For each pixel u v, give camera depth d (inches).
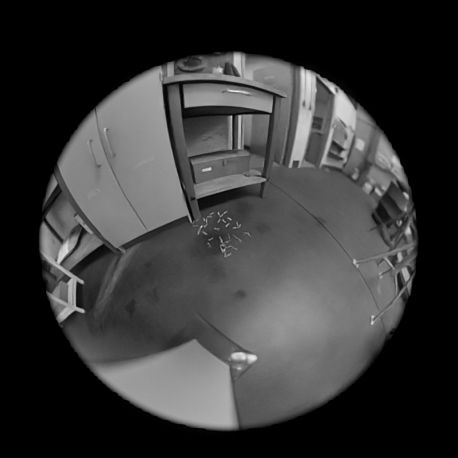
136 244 27.87
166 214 25.12
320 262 23.95
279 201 38.01
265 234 29.27
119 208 17.15
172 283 22.00
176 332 16.19
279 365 11.91
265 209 35.13
